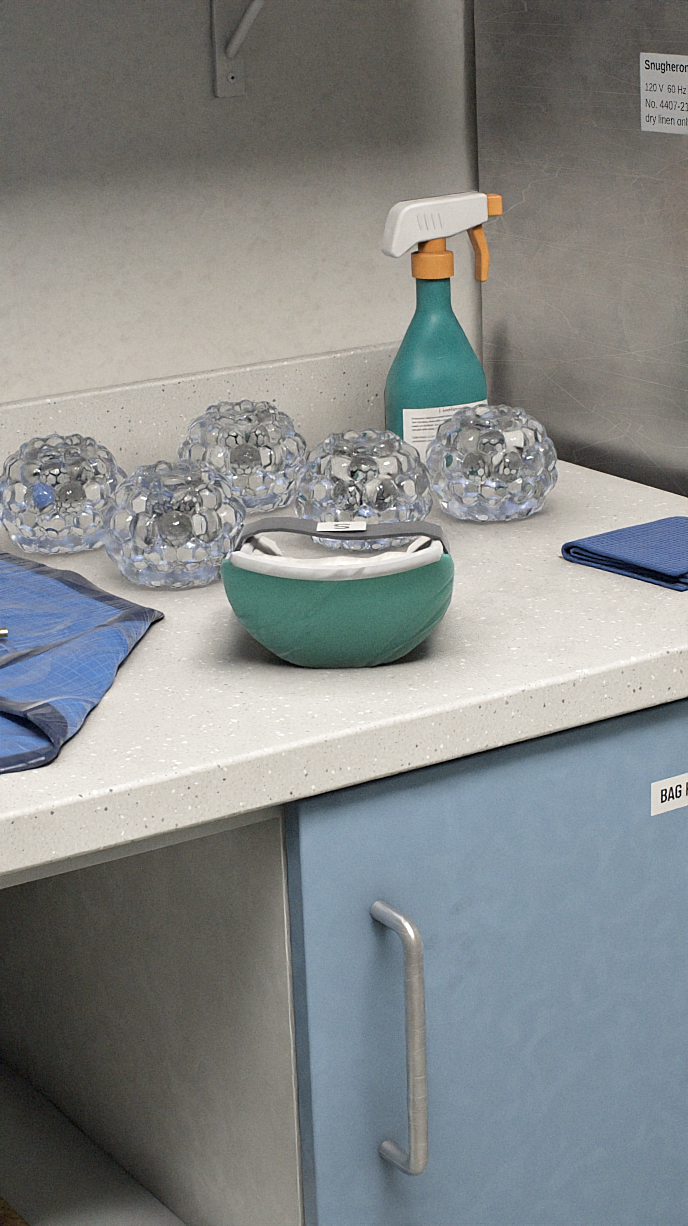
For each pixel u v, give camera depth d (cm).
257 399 197.6
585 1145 154.7
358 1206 145.6
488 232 204.2
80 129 185.7
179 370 195.4
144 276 191.7
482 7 198.7
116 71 186.2
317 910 138.7
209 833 135.7
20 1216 161.7
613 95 186.2
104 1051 167.3
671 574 159.0
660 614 154.2
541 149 195.6
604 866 149.9
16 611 159.4
